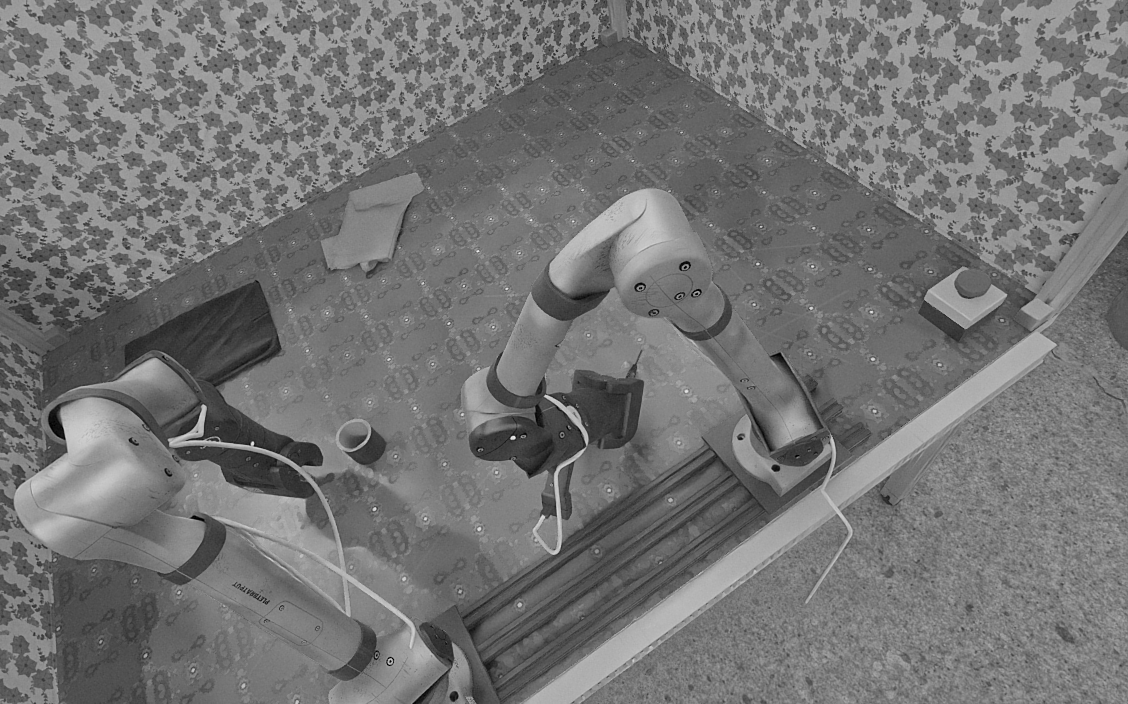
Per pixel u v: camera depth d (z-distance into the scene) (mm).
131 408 446
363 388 1006
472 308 1055
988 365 826
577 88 1353
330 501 901
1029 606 1302
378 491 894
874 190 1021
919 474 1325
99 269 1184
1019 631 1281
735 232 1033
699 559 748
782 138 1136
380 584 816
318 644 532
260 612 490
